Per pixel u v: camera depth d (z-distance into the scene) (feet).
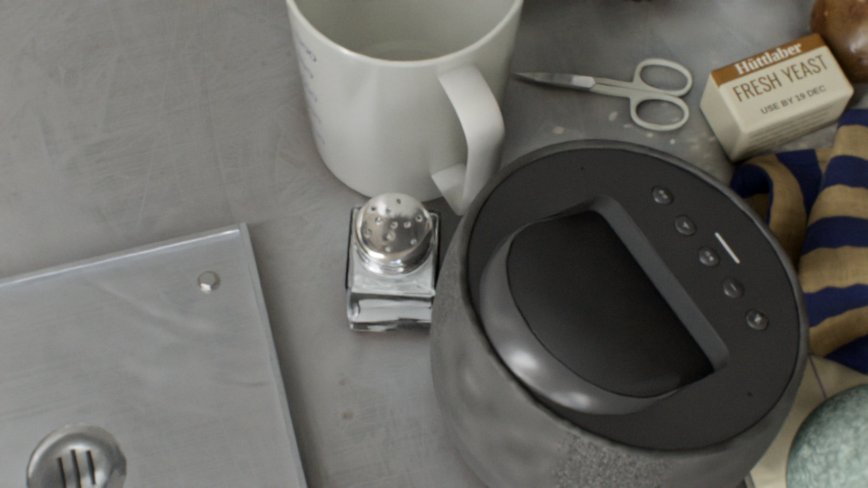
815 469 2.295
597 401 1.917
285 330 2.504
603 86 2.684
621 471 1.940
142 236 2.573
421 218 2.299
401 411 2.447
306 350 2.490
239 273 2.509
